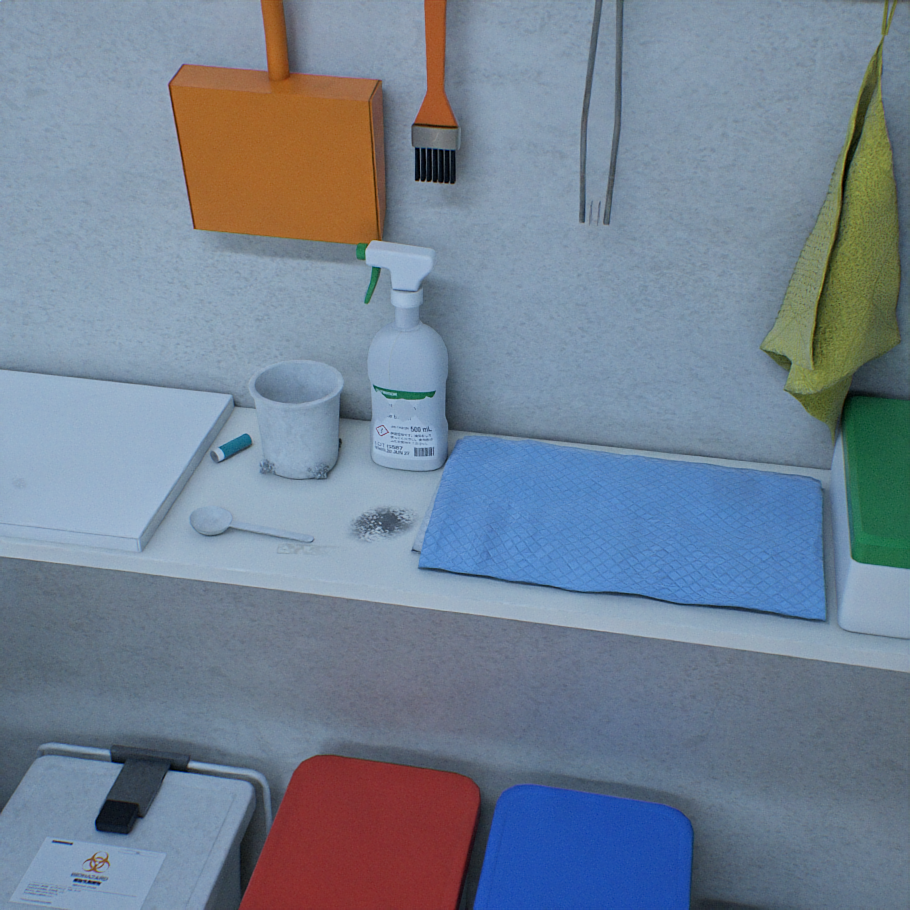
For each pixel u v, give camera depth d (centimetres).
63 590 184.5
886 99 131.0
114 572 181.1
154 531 141.4
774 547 137.3
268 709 189.4
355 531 141.8
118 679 191.6
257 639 182.8
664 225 141.4
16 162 151.7
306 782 181.0
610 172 134.6
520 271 147.1
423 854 171.2
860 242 128.6
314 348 157.1
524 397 155.3
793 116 133.3
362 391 159.0
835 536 138.6
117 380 164.6
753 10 128.9
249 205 143.7
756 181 137.2
